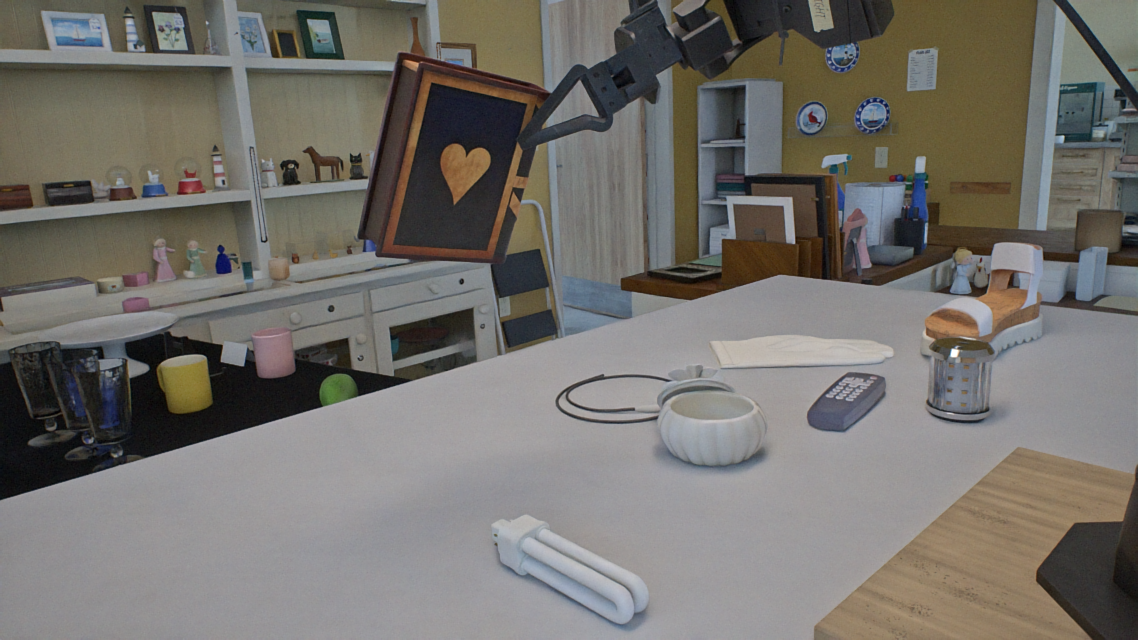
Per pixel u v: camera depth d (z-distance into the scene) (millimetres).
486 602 552
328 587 580
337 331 2728
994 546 562
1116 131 7058
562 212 5365
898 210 2280
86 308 2384
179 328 2355
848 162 4513
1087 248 2115
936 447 771
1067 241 2316
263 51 2751
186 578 602
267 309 2555
